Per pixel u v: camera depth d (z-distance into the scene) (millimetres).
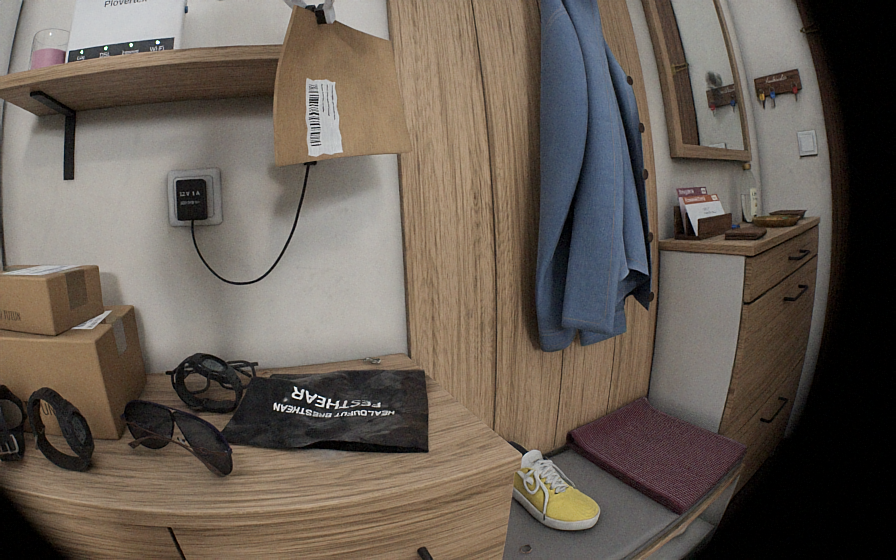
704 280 708
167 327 578
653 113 871
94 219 549
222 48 450
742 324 595
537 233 734
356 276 661
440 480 307
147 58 425
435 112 684
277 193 631
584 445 709
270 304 624
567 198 608
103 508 225
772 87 962
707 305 694
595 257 579
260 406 445
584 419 771
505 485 333
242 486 296
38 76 381
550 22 641
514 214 721
